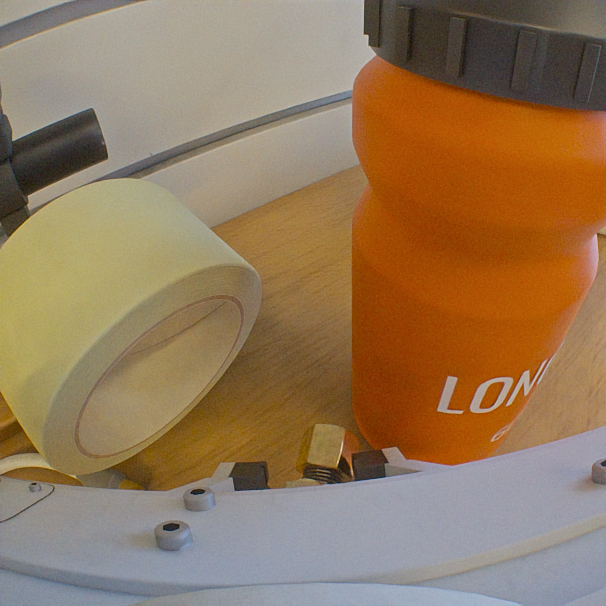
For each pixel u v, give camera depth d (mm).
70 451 107
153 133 225
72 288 99
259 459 168
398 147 81
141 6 180
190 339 181
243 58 237
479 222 80
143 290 104
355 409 172
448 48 65
